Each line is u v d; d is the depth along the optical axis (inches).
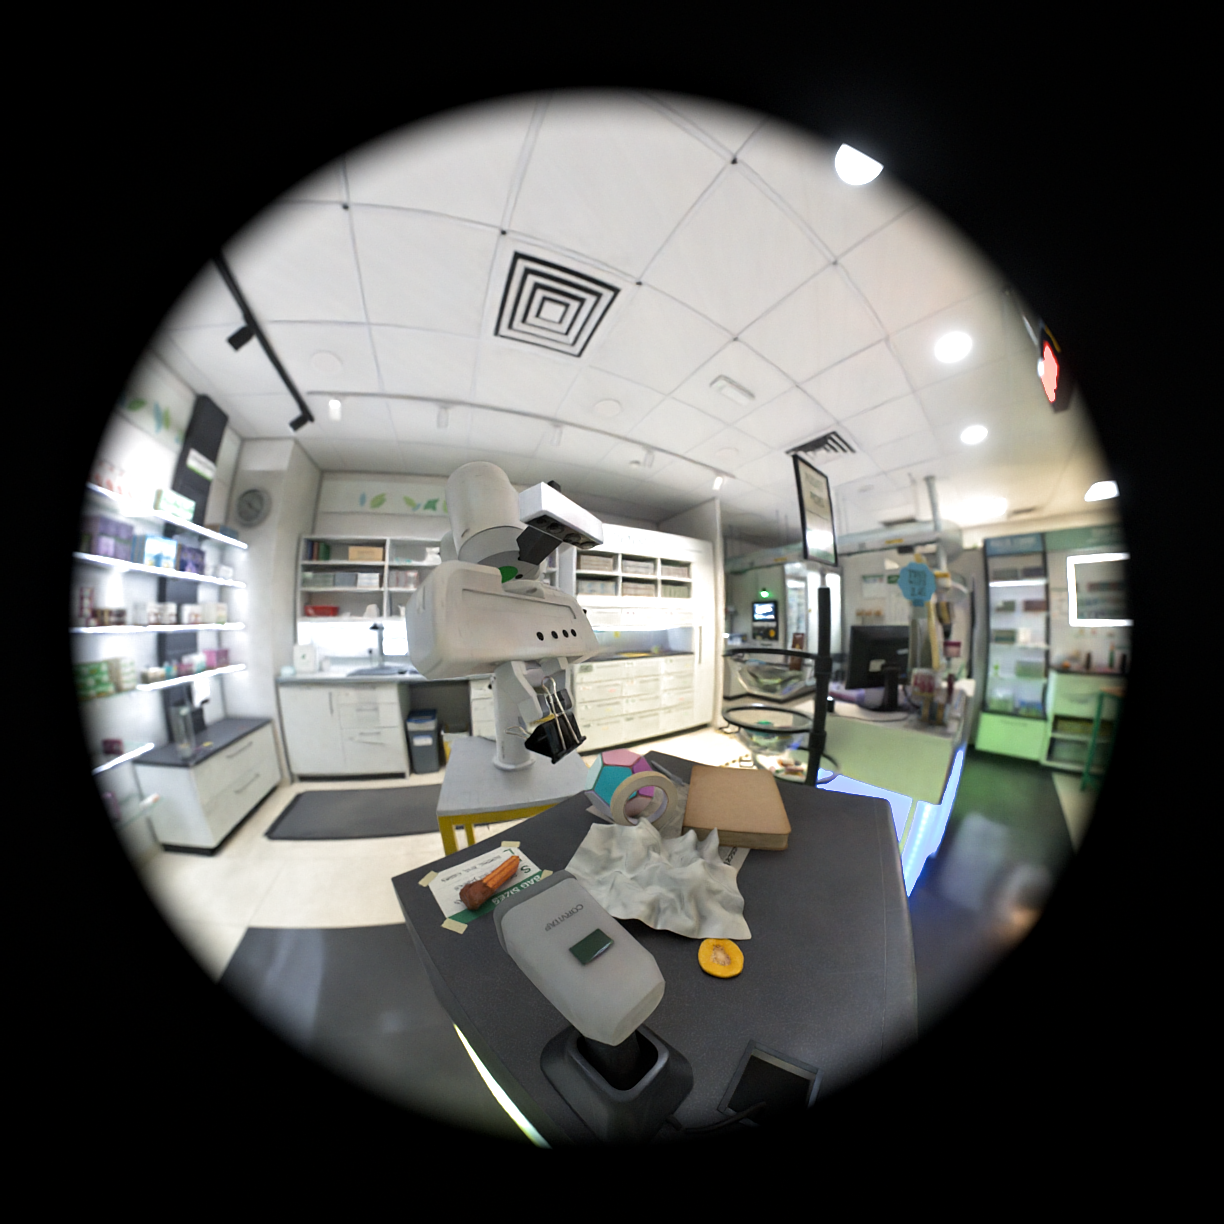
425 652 6.65
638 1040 4.73
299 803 58.43
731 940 9.20
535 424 82.97
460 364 55.17
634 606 120.58
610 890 12.63
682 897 11.12
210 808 33.05
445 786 25.44
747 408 71.35
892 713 34.46
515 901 6.19
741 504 145.34
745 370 57.08
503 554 9.90
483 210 22.85
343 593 94.75
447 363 54.11
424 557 108.69
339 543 93.32
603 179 19.88
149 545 28.24
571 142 14.79
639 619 121.48
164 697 34.44
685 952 8.94
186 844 27.02
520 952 5.04
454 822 21.95
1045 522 79.70
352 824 56.94
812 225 21.43
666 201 22.64
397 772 84.30
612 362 58.48
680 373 60.99
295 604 79.79
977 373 33.89
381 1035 15.62
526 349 53.25
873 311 32.35
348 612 95.66
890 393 51.55
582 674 110.64
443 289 35.33
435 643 6.50
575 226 27.05
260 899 27.48
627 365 59.36
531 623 9.91
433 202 19.96
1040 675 51.10
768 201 19.86
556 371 61.05
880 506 122.91
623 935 5.40
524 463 107.47
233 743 45.22
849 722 34.98
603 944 5.03
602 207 24.07
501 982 7.44
